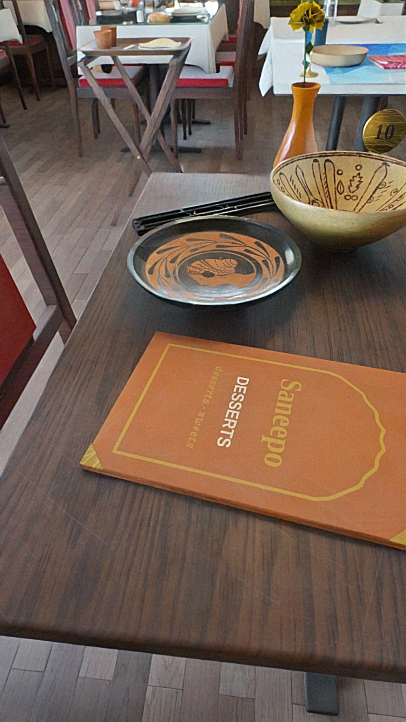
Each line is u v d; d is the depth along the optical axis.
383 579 0.282
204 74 2.747
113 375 0.423
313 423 0.364
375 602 0.272
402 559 0.291
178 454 0.345
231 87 2.678
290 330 0.466
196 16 2.591
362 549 0.296
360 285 0.525
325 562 0.291
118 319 0.487
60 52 2.639
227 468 0.335
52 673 0.875
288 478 0.327
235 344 0.452
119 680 0.864
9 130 3.572
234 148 3.128
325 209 0.480
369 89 1.285
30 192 2.637
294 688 0.849
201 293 0.482
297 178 0.607
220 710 0.827
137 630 0.264
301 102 0.604
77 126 2.923
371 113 1.628
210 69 2.501
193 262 0.534
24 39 3.936
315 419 0.367
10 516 0.319
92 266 2.001
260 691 0.846
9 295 0.650
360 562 0.290
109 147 3.206
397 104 3.875
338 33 1.994
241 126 3.175
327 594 0.276
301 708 0.826
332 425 0.362
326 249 0.585
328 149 2.469
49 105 4.126
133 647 0.270
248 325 0.474
